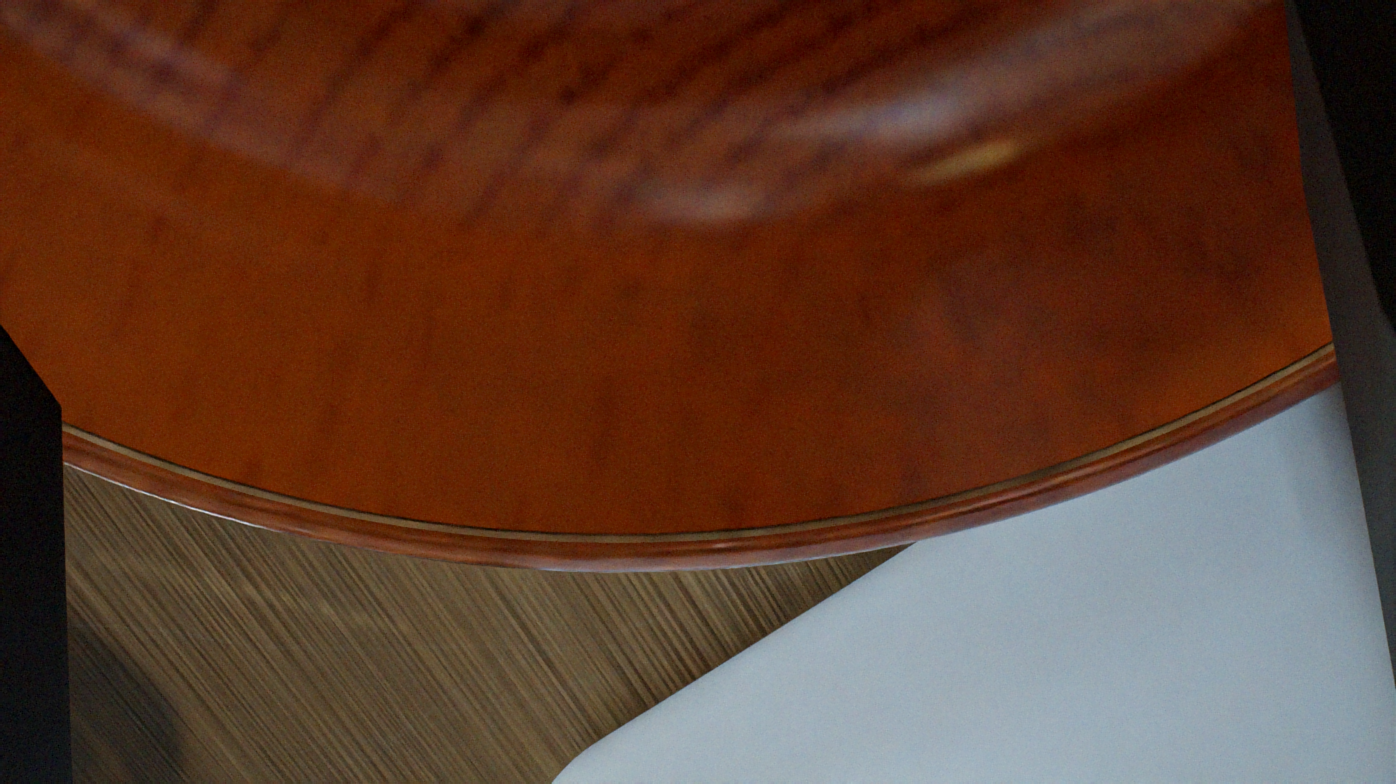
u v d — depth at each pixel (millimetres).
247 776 186
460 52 142
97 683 181
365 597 176
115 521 172
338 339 134
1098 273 132
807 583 175
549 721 183
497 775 186
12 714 74
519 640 178
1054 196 138
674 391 134
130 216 135
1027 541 160
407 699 181
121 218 134
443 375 134
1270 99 133
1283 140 130
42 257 128
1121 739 140
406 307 137
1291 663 135
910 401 130
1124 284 130
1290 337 120
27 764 75
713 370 135
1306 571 139
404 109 142
